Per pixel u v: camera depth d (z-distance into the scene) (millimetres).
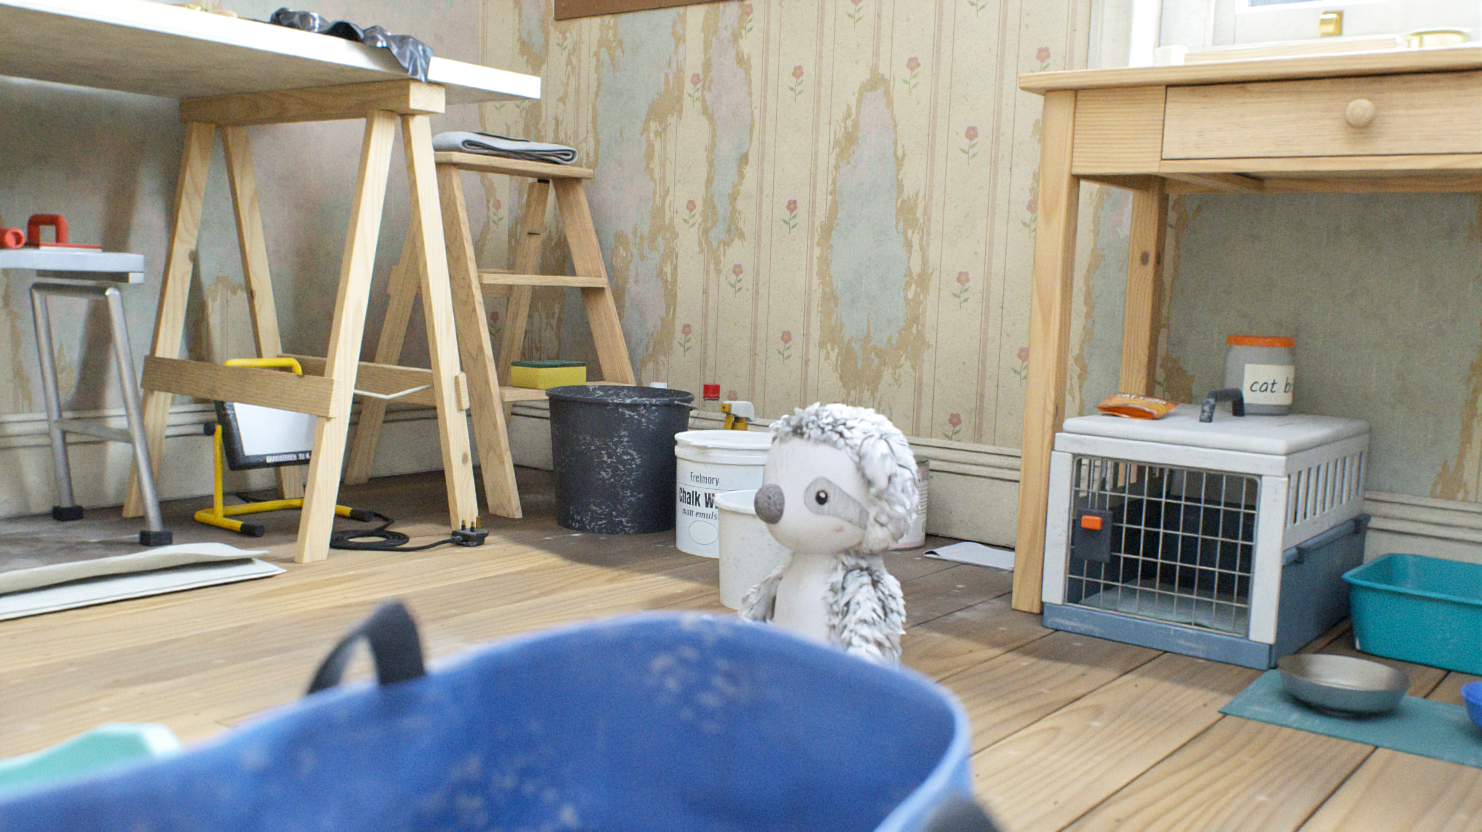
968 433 2540
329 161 2847
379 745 487
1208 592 2100
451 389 2324
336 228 2877
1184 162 1823
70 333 2453
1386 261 2084
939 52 2527
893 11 2581
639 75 2976
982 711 1523
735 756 562
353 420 2933
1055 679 1660
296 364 2520
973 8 2479
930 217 2560
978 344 2515
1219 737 1467
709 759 568
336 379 2126
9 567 2020
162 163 2558
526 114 3197
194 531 2339
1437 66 1609
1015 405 2478
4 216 2343
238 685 1507
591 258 2959
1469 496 2034
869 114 2627
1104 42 2312
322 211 2845
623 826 571
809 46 2702
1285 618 1762
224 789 429
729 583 1949
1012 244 2461
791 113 2738
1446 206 2029
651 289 2994
